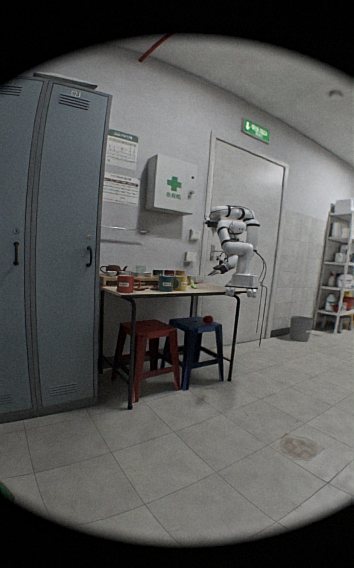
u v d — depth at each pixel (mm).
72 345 1203
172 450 1026
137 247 1781
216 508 736
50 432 1067
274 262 2637
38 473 818
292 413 1343
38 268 1067
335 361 2158
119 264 1730
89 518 652
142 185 1722
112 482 826
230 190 2156
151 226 1812
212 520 684
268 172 2378
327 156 2911
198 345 1932
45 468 850
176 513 710
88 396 1288
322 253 3137
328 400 1486
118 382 1610
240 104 2058
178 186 1726
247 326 2575
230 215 1652
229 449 1047
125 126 1578
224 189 2118
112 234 1669
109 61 1414
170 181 1687
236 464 955
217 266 1601
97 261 1202
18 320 1055
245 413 1337
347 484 811
